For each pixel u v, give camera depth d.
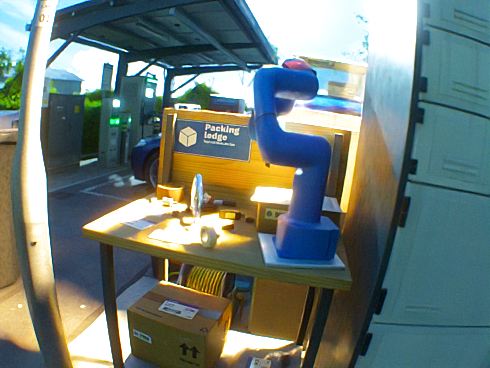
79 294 1.911
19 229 0.979
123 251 2.690
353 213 1.035
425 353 0.602
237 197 1.220
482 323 0.568
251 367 1.056
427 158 0.533
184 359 0.986
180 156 1.225
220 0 3.974
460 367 0.595
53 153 4.949
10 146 1.612
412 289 0.581
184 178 1.239
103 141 6.031
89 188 4.477
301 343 1.267
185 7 4.537
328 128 1.121
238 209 1.156
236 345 1.231
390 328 0.605
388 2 0.734
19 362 1.145
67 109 5.109
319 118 1.427
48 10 0.858
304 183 0.761
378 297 0.617
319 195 0.769
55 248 2.466
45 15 0.856
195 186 0.981
